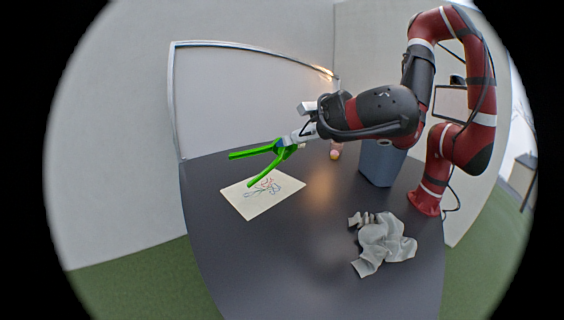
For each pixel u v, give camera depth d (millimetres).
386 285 199
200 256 255
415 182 641
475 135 131
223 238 319
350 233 357
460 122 229
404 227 353
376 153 553
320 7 971
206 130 788
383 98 158
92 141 257
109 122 353
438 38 105
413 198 471
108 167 424
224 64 671
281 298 199
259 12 701
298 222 397
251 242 321
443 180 339
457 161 221
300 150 989
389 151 485
